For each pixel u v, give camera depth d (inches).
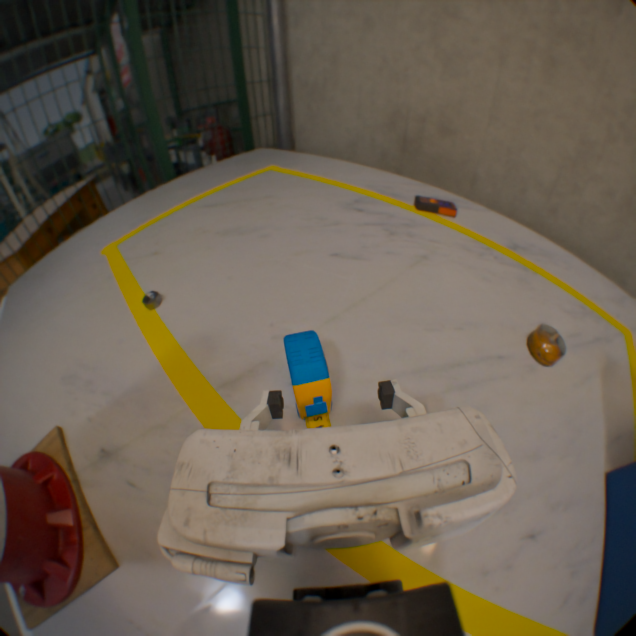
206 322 13.65
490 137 23.81
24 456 6.38
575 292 14.40
